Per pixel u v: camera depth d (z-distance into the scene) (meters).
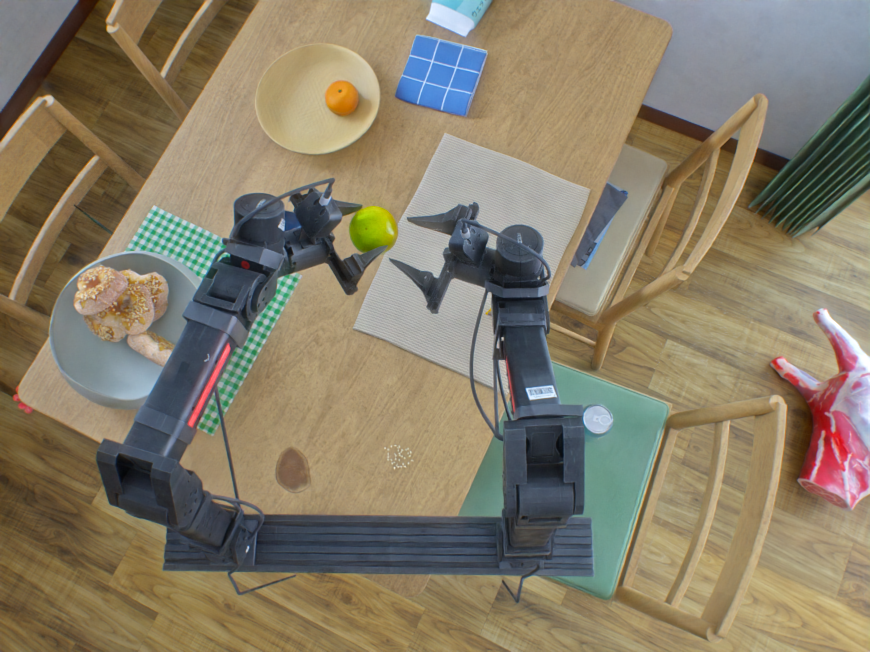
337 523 1.165
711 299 1.993
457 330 1.268
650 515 1.463
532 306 0.950
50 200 2.144
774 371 1.934
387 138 1.377
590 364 1.956
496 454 1.466
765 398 1.164
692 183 2.089
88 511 1.896
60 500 1.906
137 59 1.452
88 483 1.916
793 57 1.695
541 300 0.962
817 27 1.589
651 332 1.974
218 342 0.822
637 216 1.600
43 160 2.181
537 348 0.882
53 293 2.064
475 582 1.817
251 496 1.206
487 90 1.397
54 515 1.896
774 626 1.766
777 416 1.135
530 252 0.869
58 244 2.105
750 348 1.953
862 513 1.830
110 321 1.186
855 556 1.803
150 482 0.794
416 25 1.443
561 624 1.784
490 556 1.138
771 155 2.044
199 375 0.800
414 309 1.281
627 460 1.455
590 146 1.358
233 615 1.815
